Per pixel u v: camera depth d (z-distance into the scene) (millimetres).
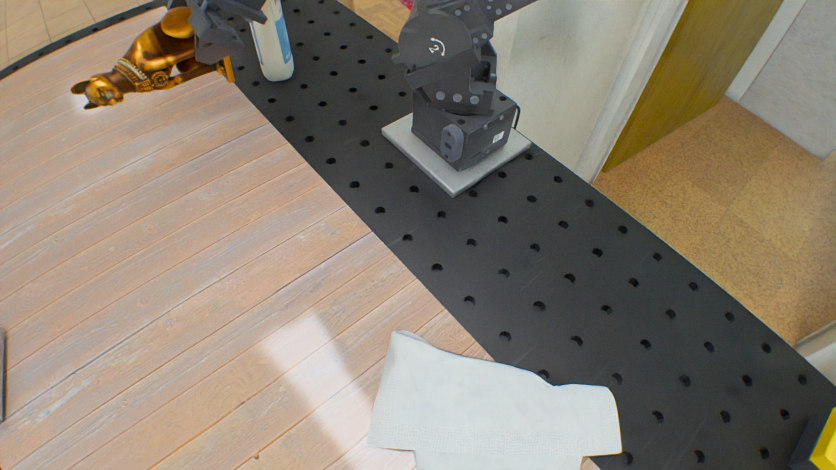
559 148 1270
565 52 892
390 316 429
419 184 533
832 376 1079
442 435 362
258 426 360
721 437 380
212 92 606
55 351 376
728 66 1603
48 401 349
